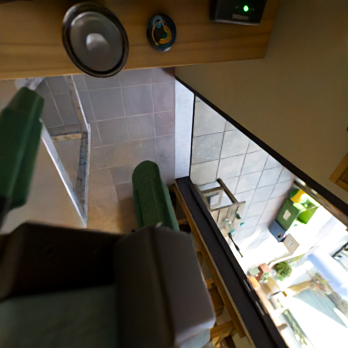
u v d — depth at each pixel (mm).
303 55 427
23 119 88
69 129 1265
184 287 67
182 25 375
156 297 58
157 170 173
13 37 317
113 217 1906
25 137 84
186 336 57
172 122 1463
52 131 1241
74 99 1039
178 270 69
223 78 736
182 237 84
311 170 460
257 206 2640
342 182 376
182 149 1645
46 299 52
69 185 589
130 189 1748
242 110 664
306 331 6011
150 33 357
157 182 162
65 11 316
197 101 1425
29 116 91
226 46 423
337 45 365
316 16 390
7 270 52
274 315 4120
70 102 1170
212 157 1815
